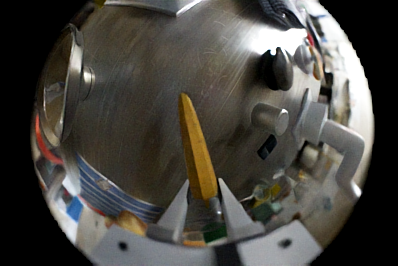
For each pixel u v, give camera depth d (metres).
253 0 0.068
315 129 0.172
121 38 0.068
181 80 0.117
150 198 0.174
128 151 0.128
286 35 0.117
